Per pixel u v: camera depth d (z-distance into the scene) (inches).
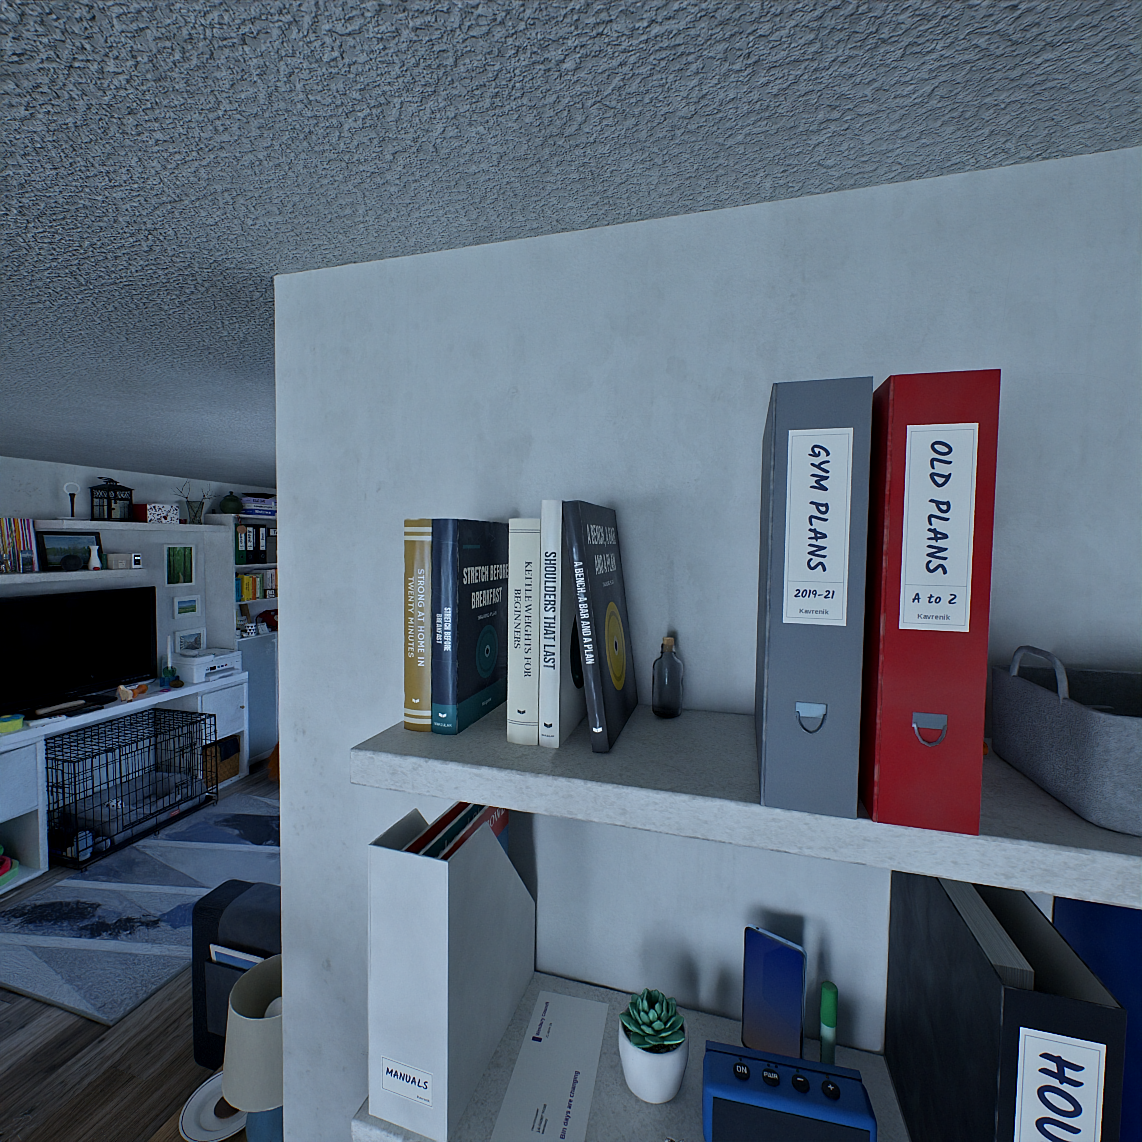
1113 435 24.47
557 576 23.78
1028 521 25.48
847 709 18.08
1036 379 25.18
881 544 17.80
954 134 23.27
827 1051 25.73
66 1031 82.02
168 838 133.78
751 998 27.92
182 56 19.98
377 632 35.51
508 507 32.64
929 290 26.21
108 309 42.46
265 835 135.69
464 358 33.05
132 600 143.90
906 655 17.54
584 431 31.17
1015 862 17.03
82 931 102.04
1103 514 24.68
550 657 23.94
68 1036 81.21
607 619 25.92
